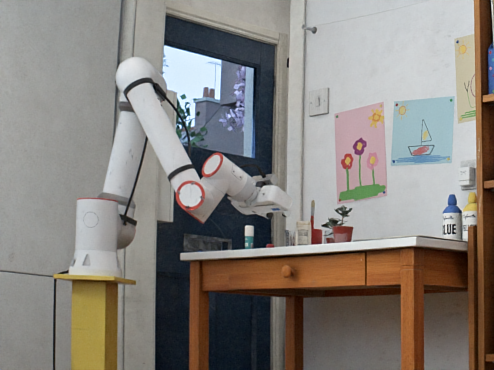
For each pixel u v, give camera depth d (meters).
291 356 3.510
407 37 3.577
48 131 4.167
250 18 5.807
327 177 3.675
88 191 4.268
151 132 3.032
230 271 3.192
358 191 3.576
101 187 4.321
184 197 2.975
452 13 3.481
